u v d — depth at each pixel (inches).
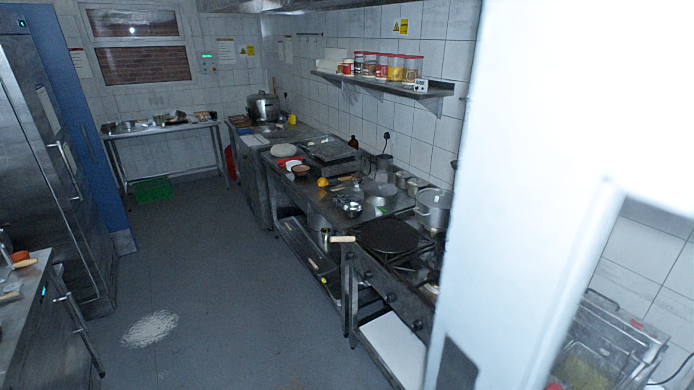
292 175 92.71
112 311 91.07
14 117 65.86
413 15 75.46
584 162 12.91
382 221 68.36
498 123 15.90
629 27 10.81
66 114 93.11
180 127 141.35
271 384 73.88
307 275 106.77
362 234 64.04
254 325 88.72
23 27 76.70
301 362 78.75
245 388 73.08
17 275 55.08
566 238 14.20
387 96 90.53
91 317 88.73
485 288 19.03
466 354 21.76
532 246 15.74
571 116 12.96
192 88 158.87
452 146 74.44
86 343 70.12
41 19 83.50
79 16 129.42
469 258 19.64
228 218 139.53
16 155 68.21
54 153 74.79
